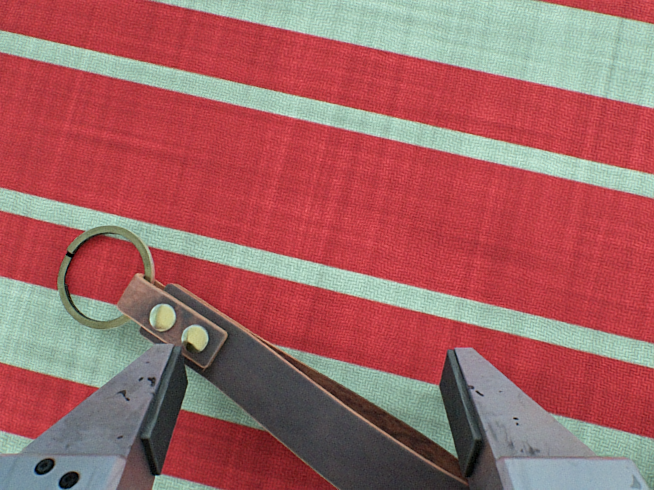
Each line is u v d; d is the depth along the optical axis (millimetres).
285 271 146
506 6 148
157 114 151
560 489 92
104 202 150
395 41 149
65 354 147
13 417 147
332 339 145
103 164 150
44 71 153
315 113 149
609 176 144
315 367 144
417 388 143
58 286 146
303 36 150
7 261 150
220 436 144
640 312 142
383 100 148
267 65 150
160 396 115
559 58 147
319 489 142
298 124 149
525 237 144
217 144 149
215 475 144
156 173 150
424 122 147
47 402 147
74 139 151
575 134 145
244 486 143
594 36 147
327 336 145
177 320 135
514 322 143
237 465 144
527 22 148
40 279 149
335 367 144
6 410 147
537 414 111
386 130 148
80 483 90
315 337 145
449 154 146
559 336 142
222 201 148
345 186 147
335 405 120
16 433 147
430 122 147
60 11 154
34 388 147
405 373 143
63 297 145
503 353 142
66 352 147
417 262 145
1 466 92
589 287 143
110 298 148
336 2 150
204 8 152
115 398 112
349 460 117
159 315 134
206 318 136
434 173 146
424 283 144
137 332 147
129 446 100
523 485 92
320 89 149
